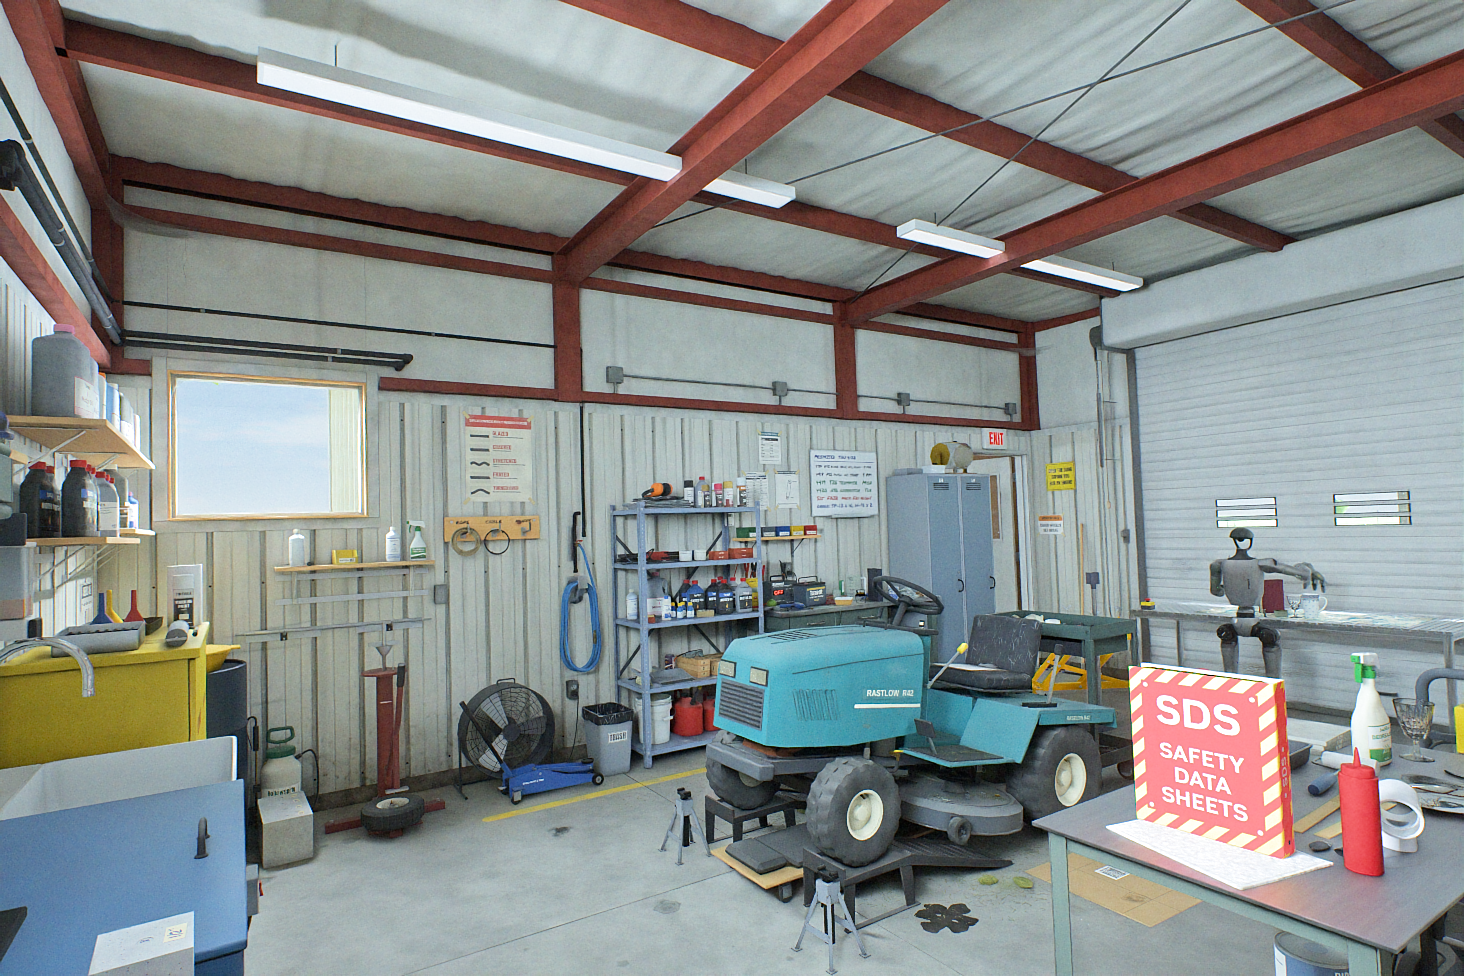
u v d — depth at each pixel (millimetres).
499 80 3153
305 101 3138
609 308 5138
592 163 3809
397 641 3989
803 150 3838
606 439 5063
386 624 4289
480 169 3903
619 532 5079
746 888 3049
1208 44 3091
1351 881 1295
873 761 2934
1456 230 4521
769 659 2980
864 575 6210
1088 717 3500
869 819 2900
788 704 2913
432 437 4479
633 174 3928
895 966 2480
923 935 2660
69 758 2152
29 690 2114
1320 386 5422
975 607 6238
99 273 3285
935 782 3420
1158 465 6368
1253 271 5424
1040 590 7357
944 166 4044
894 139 3764
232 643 3908
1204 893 1343
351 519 4223
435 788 4385
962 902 2881
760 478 5707
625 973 2491
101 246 3625
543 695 4751
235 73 3011
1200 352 6105
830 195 4373
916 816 3100
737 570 5560
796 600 5417
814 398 6042
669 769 4592
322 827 3845
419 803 3755
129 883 1221
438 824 3834
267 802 3666
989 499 6398
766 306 5745
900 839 3161
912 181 4200
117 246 3688
